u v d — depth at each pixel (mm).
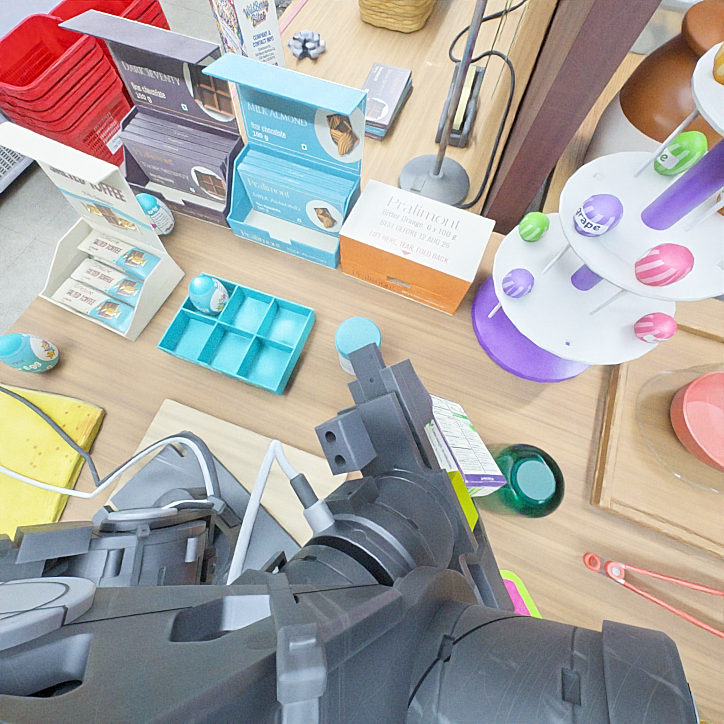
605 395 434
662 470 397
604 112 466
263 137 453
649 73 402
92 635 59
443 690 74
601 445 407
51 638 59
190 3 2226
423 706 73
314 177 457
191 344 455
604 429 413
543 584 364
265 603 75
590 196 289
